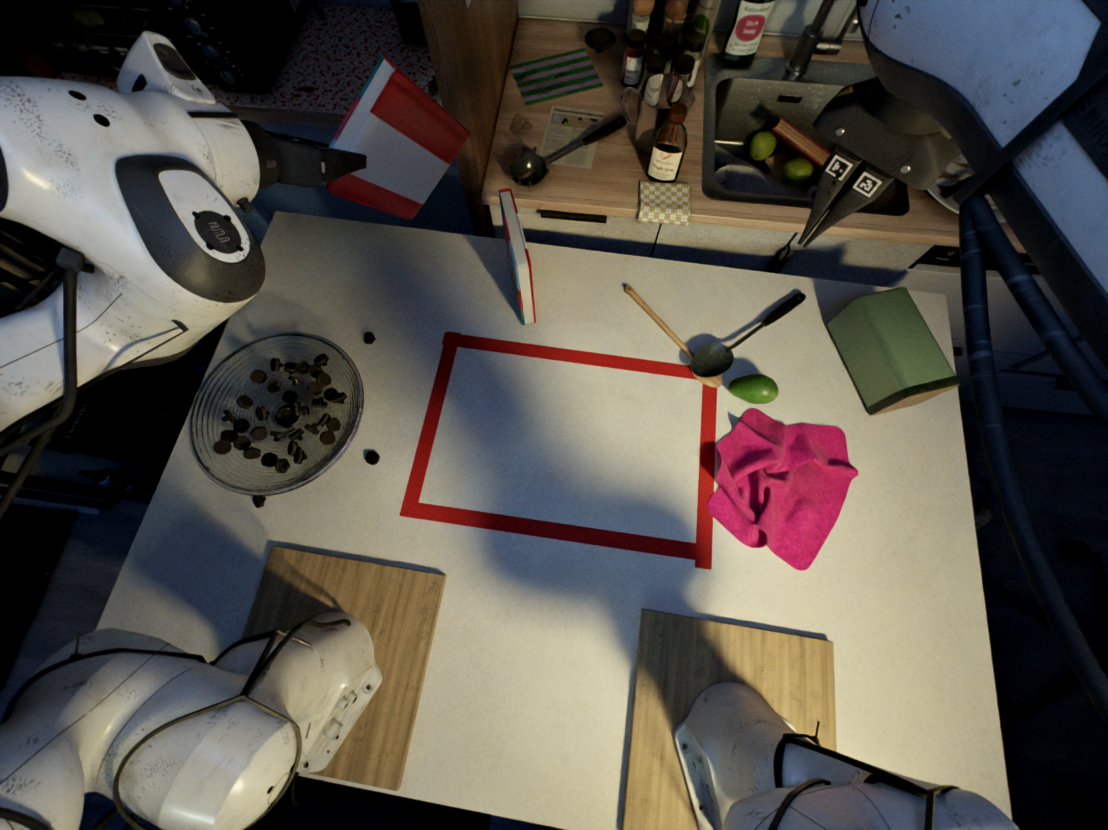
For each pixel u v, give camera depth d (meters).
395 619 0.769
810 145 1.062
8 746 0.310
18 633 1.586
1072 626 0.150
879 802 0.395
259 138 0.432
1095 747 1.460
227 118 0.393
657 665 0.743
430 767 0.715
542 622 0.779
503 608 0.787
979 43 0.151
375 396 0.912
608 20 1.184
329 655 0.650
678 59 0.995
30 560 1.667
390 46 1.166
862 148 0.344
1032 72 0.139
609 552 0.814
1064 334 0.144
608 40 1.115
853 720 0.729
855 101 0.328
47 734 0.328
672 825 0.676
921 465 0.857
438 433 0.886
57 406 0.368
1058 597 0.152
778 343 0.939
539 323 0.960
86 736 0.366
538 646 0.768
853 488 0.845
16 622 1.597
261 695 0.449
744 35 1.076
